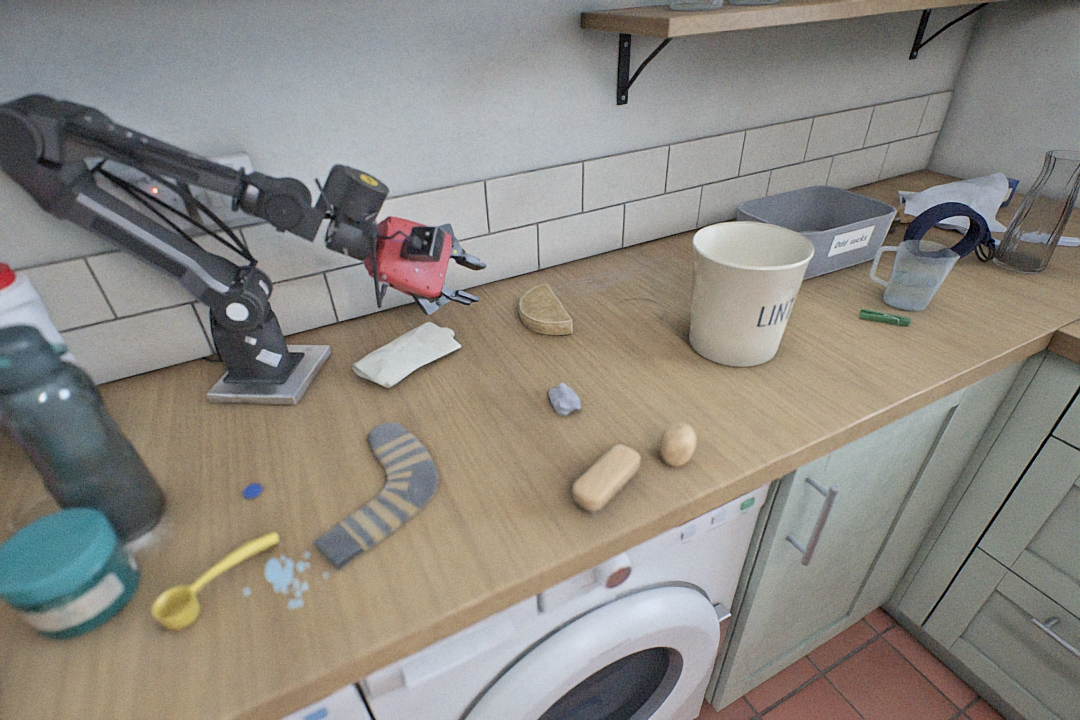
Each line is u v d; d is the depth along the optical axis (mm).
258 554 602
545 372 850
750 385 804
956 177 1485
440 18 834
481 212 1012
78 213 667
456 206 984
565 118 1004
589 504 606
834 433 719
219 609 551
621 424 748
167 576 584
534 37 909
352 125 853
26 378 499
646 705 980
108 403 831
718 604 954
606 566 689
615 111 1041
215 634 530
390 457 701
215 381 866
